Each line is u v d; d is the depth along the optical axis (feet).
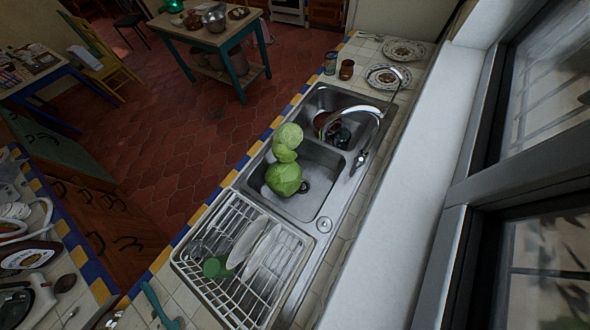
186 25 5.917
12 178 3.314
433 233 1.324
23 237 2.426
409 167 1.602
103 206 4.201
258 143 3.050
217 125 7.470
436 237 1.182
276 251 2.192
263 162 2.957
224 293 1.955
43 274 2.382
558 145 0.729
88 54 7.636
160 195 6.115
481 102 1.692
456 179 1.441
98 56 8.934
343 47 4.168
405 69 3.414
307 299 1.912
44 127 6.439
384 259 1.280
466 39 2.280
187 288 2.098
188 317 1.961
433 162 1.598
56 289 2.194
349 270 1.273
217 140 7.054
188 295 2.061
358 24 4.497
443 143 1.680
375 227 1.391
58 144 5.695
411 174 1.568
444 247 1.062
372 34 4.291
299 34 10.384
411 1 3.649
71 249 2.508
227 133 7.177
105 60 8.479
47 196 3.034
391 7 3.894
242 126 7.271
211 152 6.787
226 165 6.418
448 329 0.844
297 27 10.828
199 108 8.156
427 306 0.957
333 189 2.476
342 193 2.433
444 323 0.855
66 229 2.673
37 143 4.896
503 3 1.913
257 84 8.522
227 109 7.893
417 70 3.478
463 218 1.066
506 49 1.976
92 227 3.277
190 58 10.517
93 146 7.742
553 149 0.740
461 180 1.370
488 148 1.418
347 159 2.684
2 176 3.281
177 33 6.200
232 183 2.725
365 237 1.365
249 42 10.620
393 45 3.886
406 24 3.973
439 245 1.114
